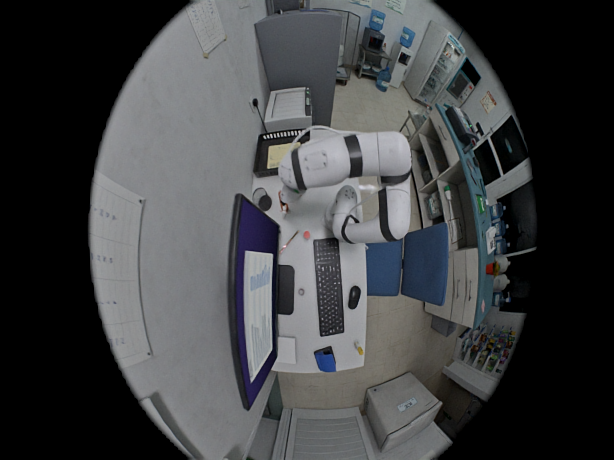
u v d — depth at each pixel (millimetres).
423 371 1101
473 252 588
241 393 207
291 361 582
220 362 315
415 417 412
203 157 326
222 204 463
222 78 308
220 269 435
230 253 265
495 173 776
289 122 813
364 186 1521
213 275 389
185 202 267
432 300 555
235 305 254
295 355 590
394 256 936
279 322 633
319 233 701
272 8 395
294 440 590
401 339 1234
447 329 897
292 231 704
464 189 927
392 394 869
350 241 391
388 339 1244
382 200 273
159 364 81
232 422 210
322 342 615
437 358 1114
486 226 530
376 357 1211
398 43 1003
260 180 750
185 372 151
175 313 193
